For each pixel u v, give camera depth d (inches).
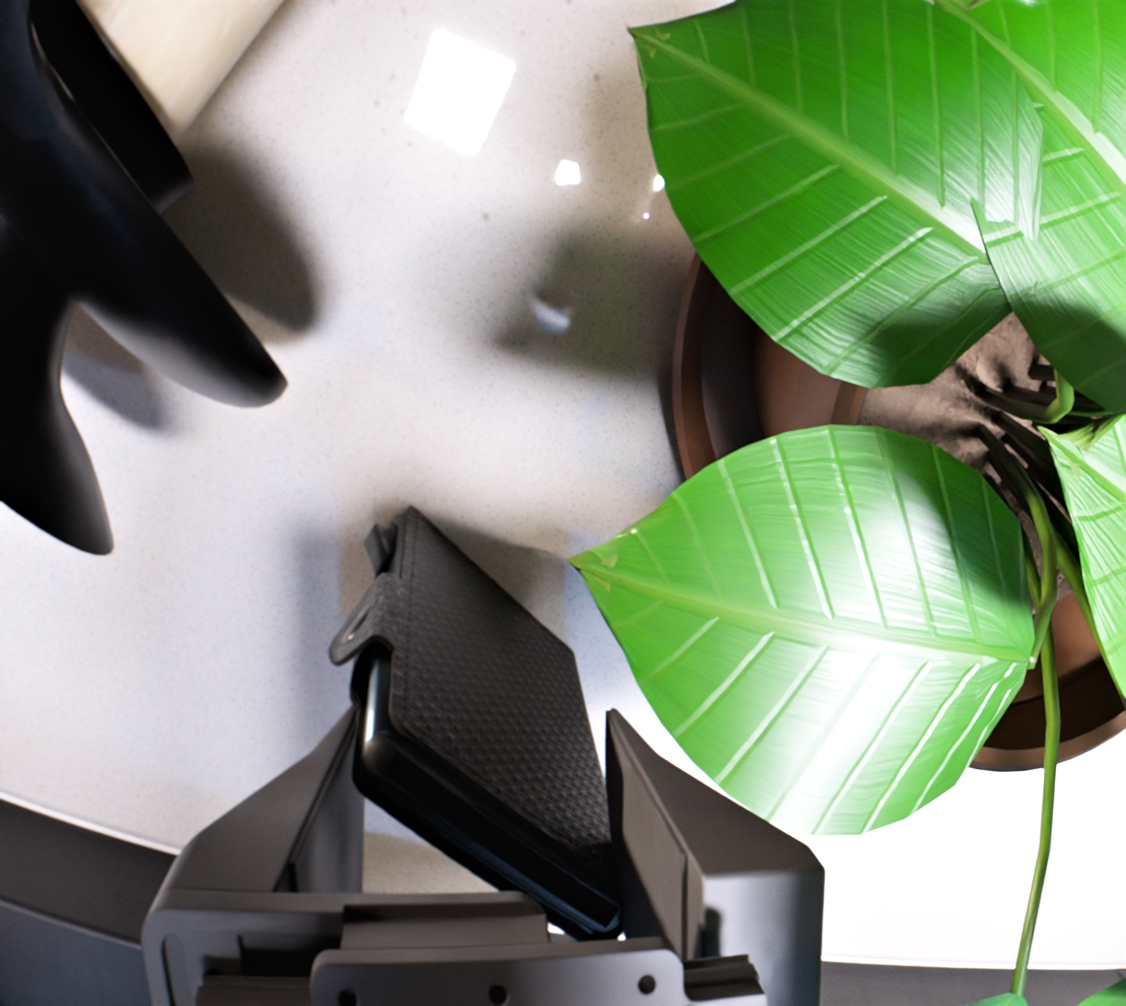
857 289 3.84
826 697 4.34
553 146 8.23
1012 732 8.85
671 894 5.74
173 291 3.62
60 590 6.13
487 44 7.50
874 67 3.81
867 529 4.30
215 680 7.52
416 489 8.44
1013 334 8.32
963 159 3.97
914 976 14.48
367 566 8.33
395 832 9.26
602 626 10.14
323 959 3.51
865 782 4.49
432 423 8.35
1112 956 17.52
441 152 7.59
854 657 4.39
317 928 3.79
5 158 2.50
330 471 7.82
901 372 4.03
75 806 6.63
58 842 6.34
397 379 8.00
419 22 7.03
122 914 6.48
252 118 6.32
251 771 8.00
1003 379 8.45
